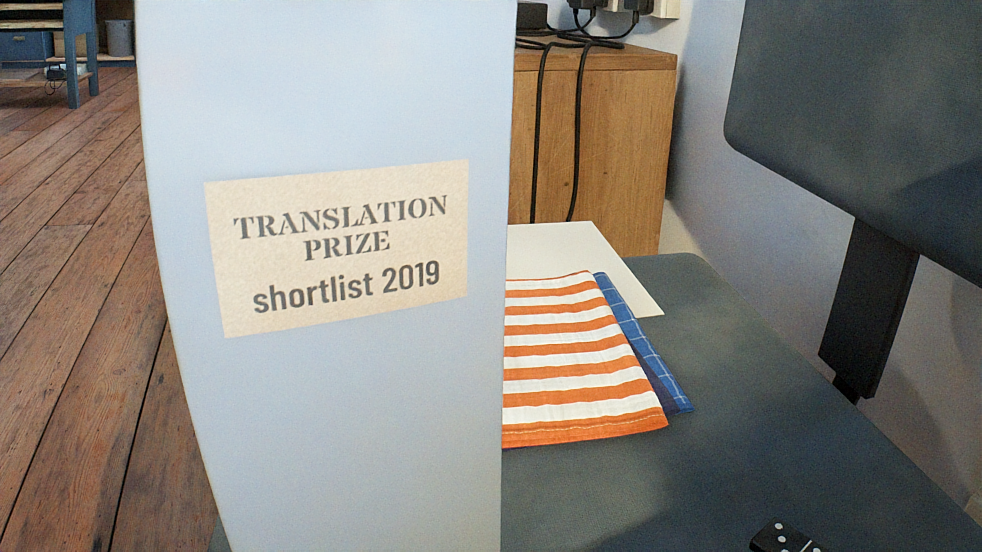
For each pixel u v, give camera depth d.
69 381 0.805
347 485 0.178
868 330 0.406
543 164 0.729
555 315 0.445
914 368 0.481
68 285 1.098
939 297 0.464
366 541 0.185
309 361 0.165
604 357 0.393
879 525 0.248
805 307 0.614
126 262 1.256
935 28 0.321
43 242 1.260
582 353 0.397
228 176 0.145
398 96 0.168
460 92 0.179
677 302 0.500
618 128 0.770
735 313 0.482
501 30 0.182
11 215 1.364
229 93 0.142
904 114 0.341
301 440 0.166
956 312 0.447
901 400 0.489
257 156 0.148
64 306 1.017
